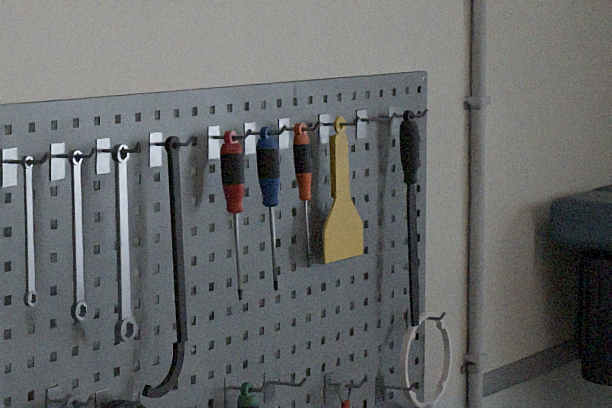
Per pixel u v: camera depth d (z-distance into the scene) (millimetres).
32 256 1779
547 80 2857
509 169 2754
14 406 1813
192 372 2061
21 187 1813
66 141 1869
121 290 1891
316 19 2293
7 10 1816
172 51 2044
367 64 2399
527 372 2810
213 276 2090
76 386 1919
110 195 1931
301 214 2242
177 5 2050
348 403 2281
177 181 1975
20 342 1818
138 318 1976
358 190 2354
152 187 1991
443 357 2595
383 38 2432
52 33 1874
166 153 2010
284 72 2235
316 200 2270
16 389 1815
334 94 2299
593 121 3007
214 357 2096
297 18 2256
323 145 2280
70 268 1879
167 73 2038
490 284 2711
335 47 2332
